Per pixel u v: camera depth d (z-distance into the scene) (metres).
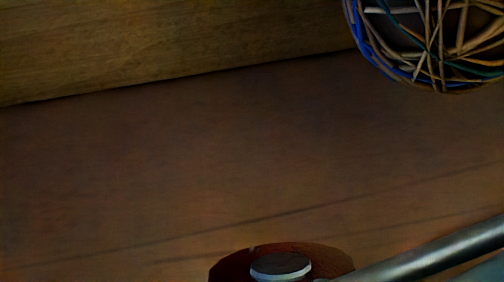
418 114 0.413
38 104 0.393
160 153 0.381
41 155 0.374
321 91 0.417
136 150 0.381
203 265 0.346
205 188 0.371
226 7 0.395
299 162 0.386
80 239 0.348
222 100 0.406
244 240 0.356
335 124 0.403
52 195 0.361
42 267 0.338
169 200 0.365
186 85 0.410
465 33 0.361
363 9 0.369
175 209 0.363
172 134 0.389
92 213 0.357
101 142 0.382
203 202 0.366
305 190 0.376
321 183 0.380
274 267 0.129
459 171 0.392
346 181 0.382
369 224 0.368
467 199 0.382
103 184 0.367
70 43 0.378
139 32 0.386
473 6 0.357
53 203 0.358
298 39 0.417
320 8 0.412
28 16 0.365
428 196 0.381
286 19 0.409
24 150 0.375
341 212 0.370
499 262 0.073
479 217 0.377
